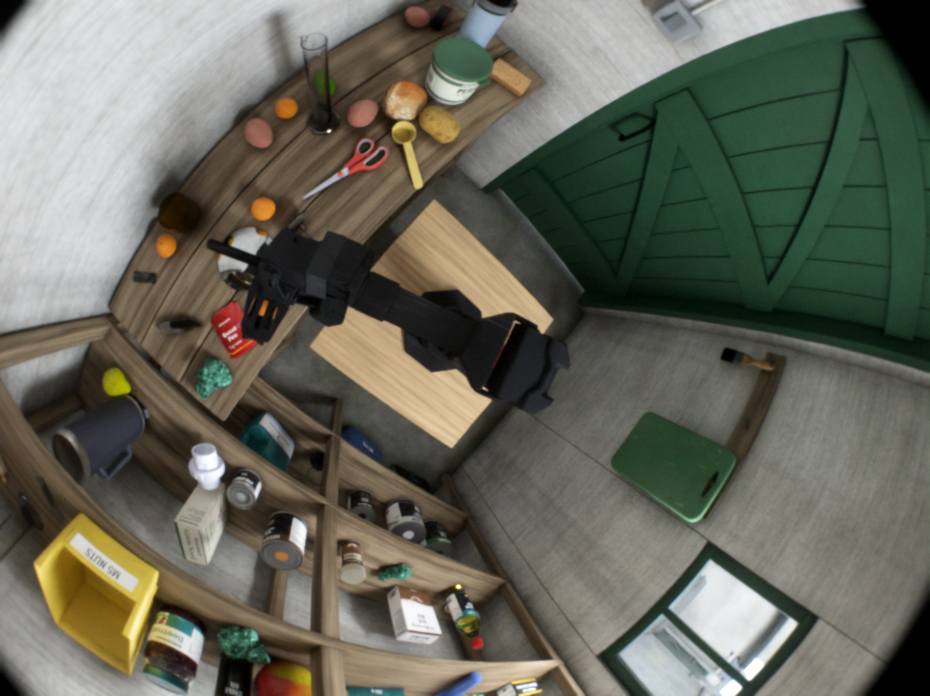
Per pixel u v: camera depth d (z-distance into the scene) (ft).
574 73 1.876
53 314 0.915
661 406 3.316
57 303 0.922
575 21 1.365
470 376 1.132
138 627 0.482
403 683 1.302
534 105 2.546
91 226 0.947
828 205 0.932
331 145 1.833
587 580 2.544
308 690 0.847
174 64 0.703
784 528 1.277
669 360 3.618
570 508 3.410
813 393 1.622
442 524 4.256
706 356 3.128
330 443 3.375
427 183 3.950
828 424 1.333
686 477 2.321
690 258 2.944
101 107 0.503
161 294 1.666
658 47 1.133
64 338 1.001
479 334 1.113
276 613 1.655
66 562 0.435
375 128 1.888
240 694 0.674
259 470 2.085
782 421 1.843
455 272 2.509
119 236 1.265
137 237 1.469
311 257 0.985
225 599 0.902
